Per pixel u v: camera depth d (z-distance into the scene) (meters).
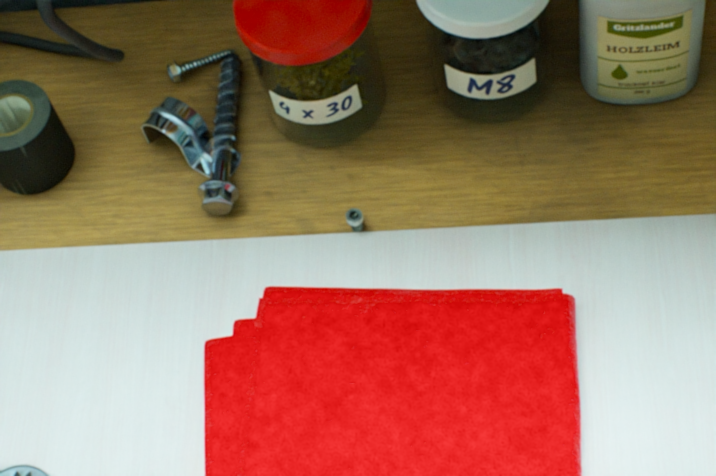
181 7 0.946
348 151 0.872
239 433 0.783
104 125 0.908
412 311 0.803
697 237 0.808
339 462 0.765
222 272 0.840
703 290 0.792
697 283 0.794
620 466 0.750
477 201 0.842
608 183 0.836
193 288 0.838
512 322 0.791
